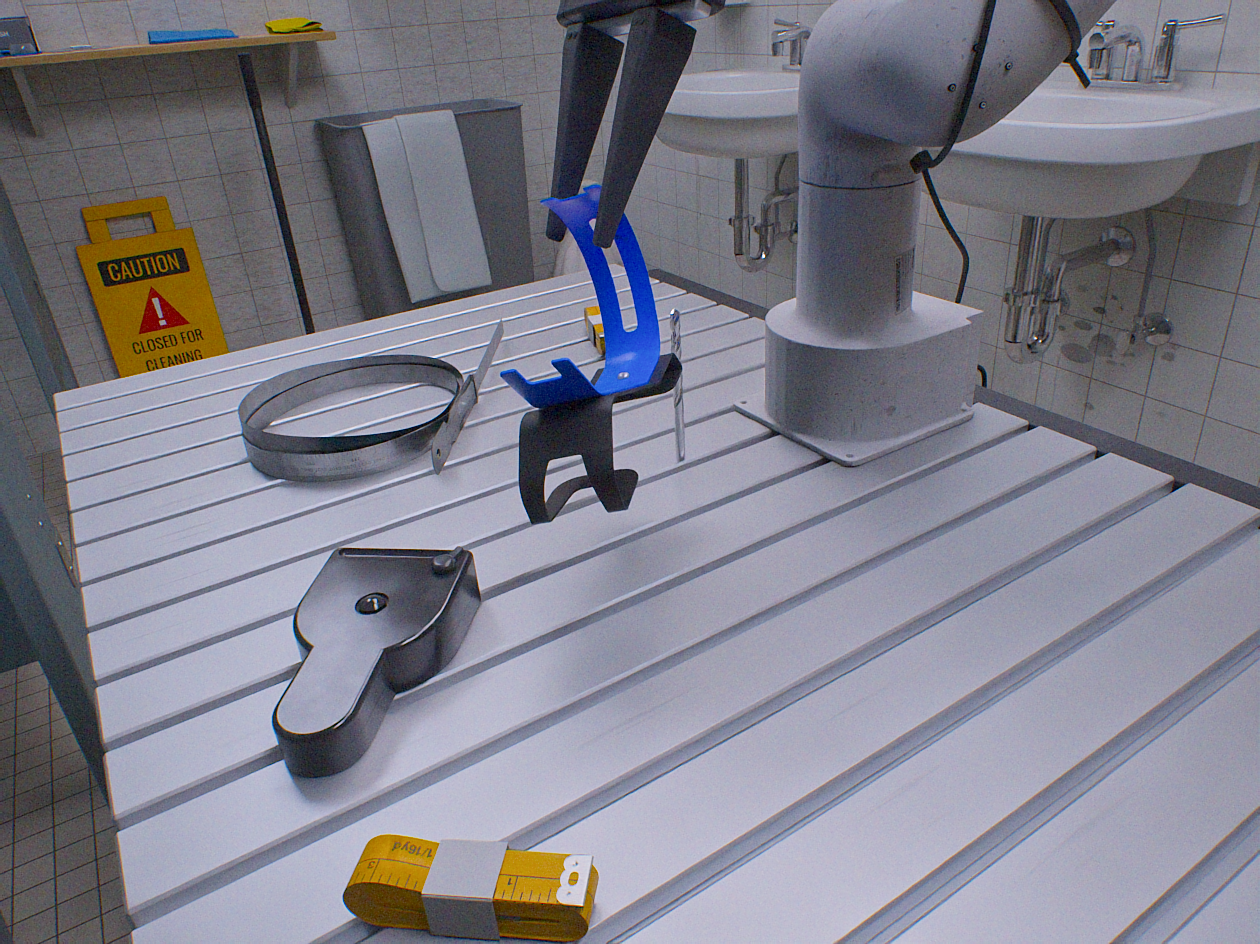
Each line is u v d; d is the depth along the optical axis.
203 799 0.379
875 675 0.422
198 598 0.511
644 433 0.666
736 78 2.102
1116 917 0.308
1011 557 0.499
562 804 0.366
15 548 0.952
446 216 2.404
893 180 0.559
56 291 2.326
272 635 0.476
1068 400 1.748
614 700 0.418
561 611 0.480
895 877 0.327
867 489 0.574
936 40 0.443
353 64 2.498
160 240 2.380
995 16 0.434
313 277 2.655
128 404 0.777
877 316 0.599
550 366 0.797
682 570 0.507
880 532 0.529
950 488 0.569
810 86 0.555
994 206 1.309
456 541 0.548
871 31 0.480
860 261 0.581
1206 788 0.353
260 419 0.709
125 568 0.546
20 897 1.194
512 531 0.563
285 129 2.469
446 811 0.366
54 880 1.215
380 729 0.410
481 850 0.321
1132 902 0.312
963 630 0.447
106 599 0.515
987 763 0.371
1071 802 0.352
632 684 0.438
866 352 0.587
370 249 2.438
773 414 0.654
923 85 0.452
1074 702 0.399
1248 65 1.319
